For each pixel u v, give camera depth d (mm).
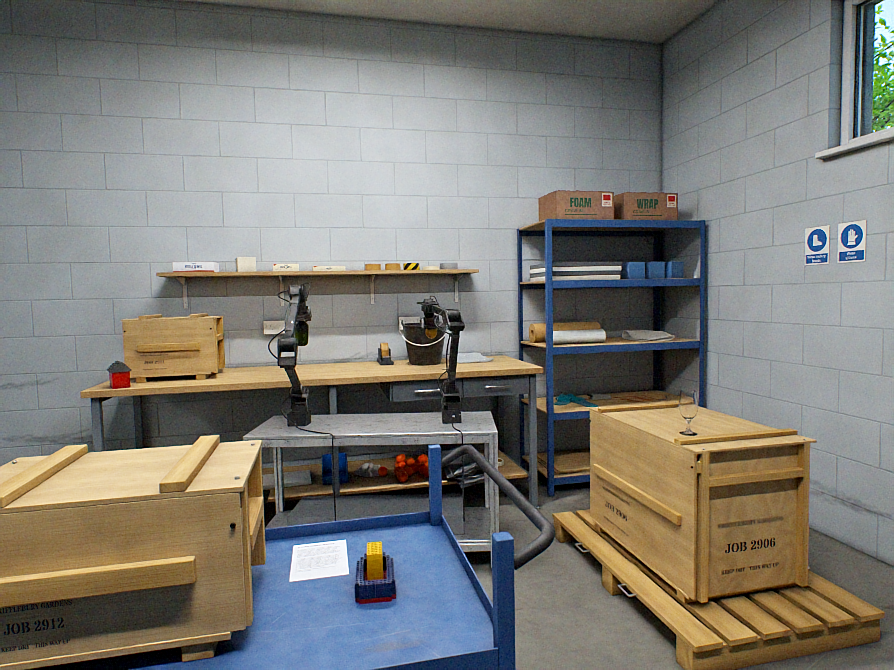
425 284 3929
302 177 3702
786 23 3112
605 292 4242
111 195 3457
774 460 2160
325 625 1027
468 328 4018
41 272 3397
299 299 2826
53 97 3357
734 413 3615
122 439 3553
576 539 2759
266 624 1035
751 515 2152
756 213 3374
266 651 955
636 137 4223
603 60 4127
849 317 2802
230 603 941
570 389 4225
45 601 862
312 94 3685
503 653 906
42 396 3438
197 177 3560
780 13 3149
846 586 2465
